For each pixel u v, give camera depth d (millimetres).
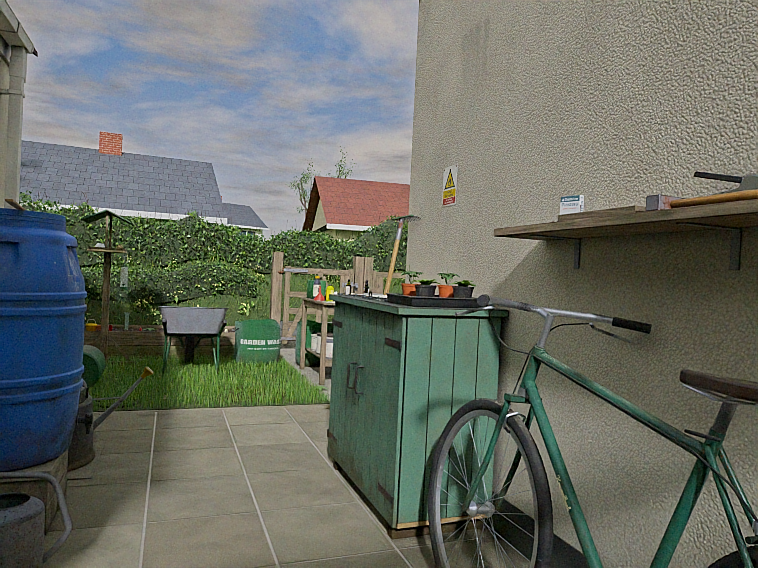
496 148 2432
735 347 1367
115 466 2851
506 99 2373
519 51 2296
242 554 2035
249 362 5926
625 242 1716
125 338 6054
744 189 1306
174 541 2104
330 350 5310
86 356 4422
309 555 2053
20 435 2025
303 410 4205
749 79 1359
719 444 1043
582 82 1928
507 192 2338
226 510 2399
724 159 1414
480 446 2278
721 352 1401
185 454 3088
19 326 1997
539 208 2128
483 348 2269
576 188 1936
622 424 1697
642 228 1490
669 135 1577
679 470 1501
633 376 1665
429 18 3147
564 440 1940
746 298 1345
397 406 2157
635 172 1689
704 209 1208
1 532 1685
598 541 1768
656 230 1523
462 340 2235
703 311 1454
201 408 4110
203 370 5299
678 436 1115
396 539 2211
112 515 2294
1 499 1863
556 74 2064
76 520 2232
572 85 1977
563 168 2006
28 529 1740
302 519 2350
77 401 2286
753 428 1315
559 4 2063
